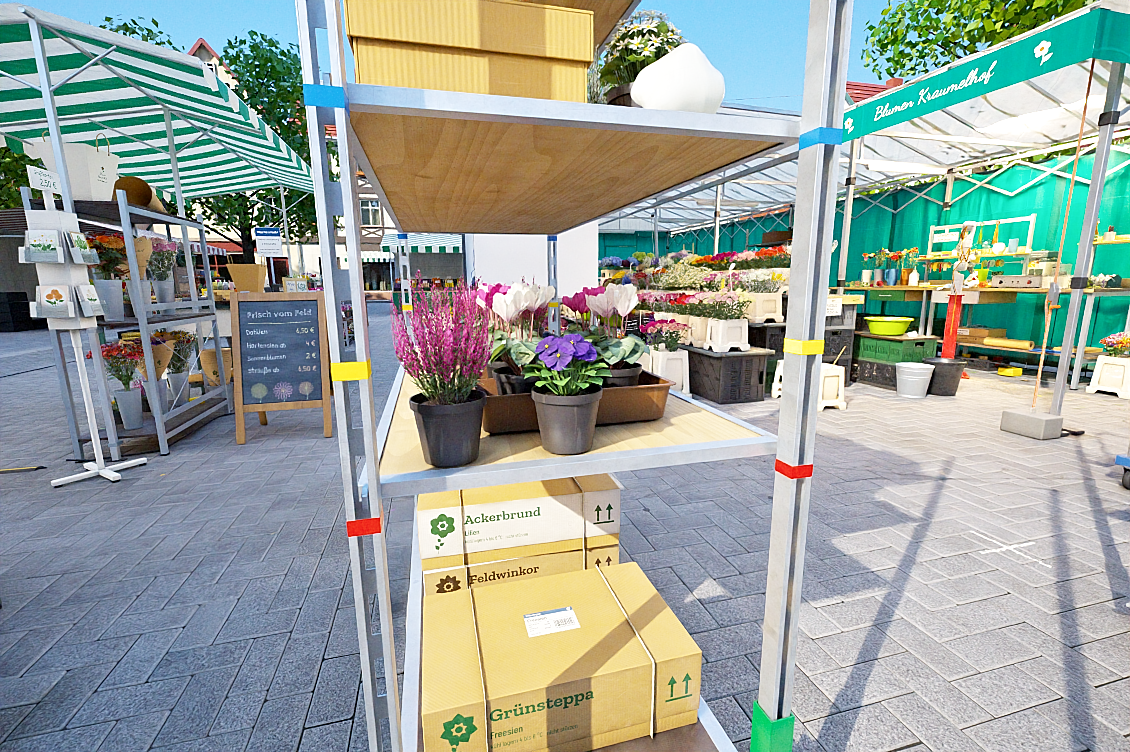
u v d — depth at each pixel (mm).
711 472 2616
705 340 4314
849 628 1437
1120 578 1667
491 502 1132
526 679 815
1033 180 5323
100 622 1495
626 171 779
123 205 2693
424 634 922
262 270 4284
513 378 712
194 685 1254
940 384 4247
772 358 4401
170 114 3868
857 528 2012
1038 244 5380
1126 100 4334
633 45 694
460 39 561
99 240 2756
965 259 4956
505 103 501
